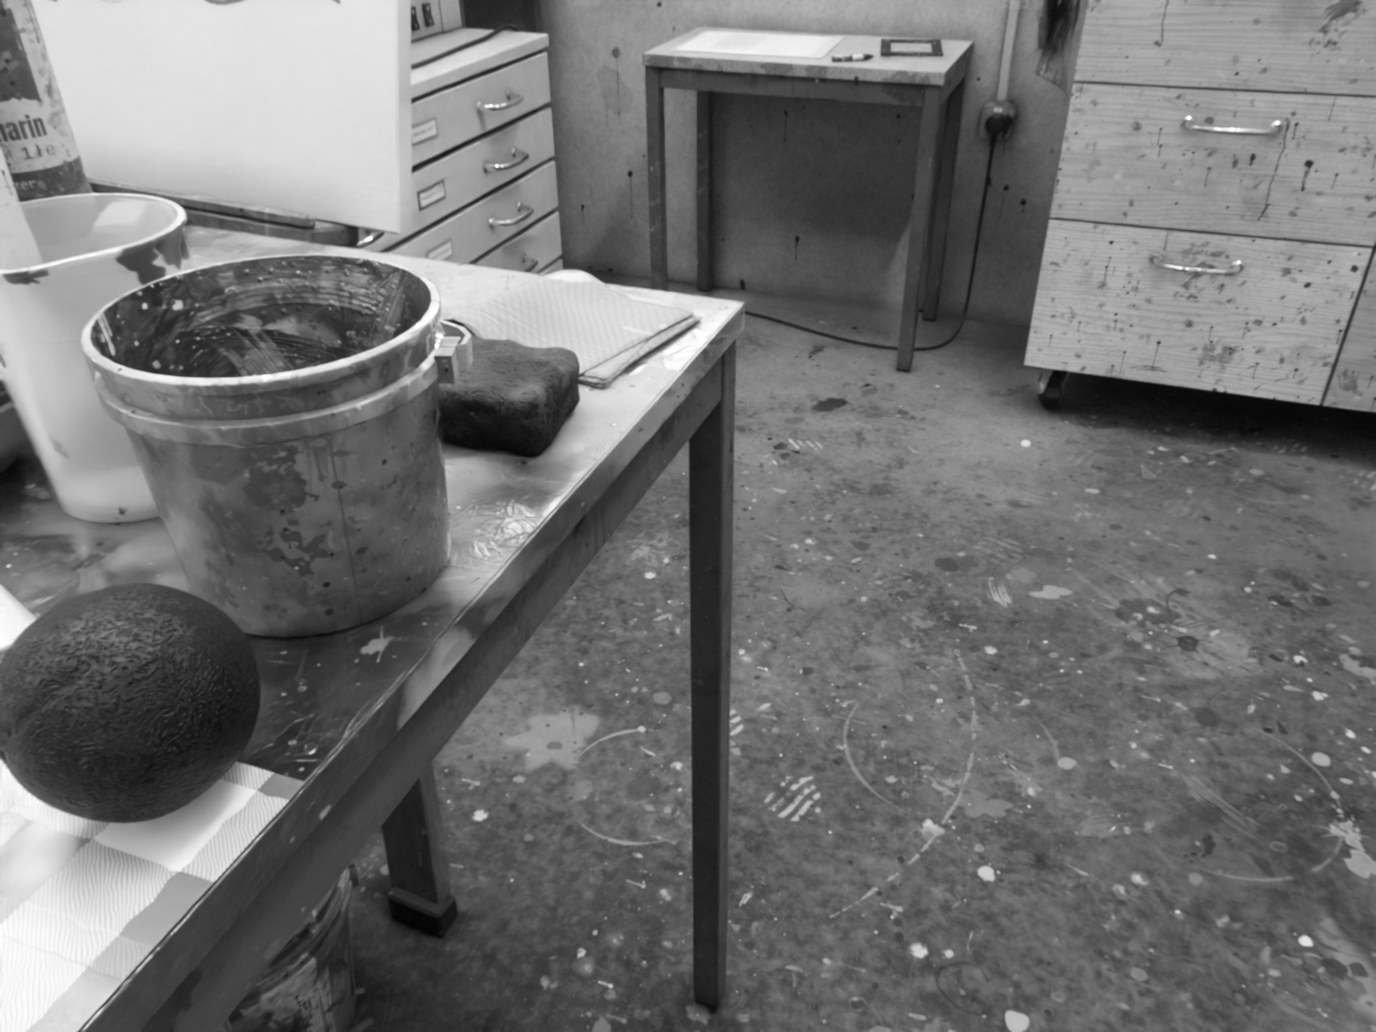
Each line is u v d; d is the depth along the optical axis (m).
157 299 0.461
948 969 1.165
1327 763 1.411
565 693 1.526
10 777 0.388
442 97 1.905
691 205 2.731
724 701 0.919
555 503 0.537
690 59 2.205
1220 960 1.175
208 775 0.355
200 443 0.393
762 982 1.152
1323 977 1.159
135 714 0.330
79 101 1.052
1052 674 1.554
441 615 0.463
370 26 0.903
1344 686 1.532
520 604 0.524
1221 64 1.769
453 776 1.398
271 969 0.947
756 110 2.558
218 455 0.401
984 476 2.010
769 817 1.337
